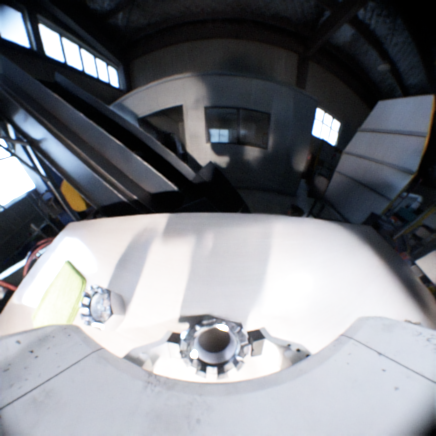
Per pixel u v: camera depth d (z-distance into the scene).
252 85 0.590
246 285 0.094
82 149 0.181
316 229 0.140
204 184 0.849
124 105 0.765
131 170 0.379
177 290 0.094
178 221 0.171
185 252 0.128
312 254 0.104
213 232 0.150
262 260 0.113
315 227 0.145
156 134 2.177
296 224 0.154
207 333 0.062
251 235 0.142
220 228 0.155
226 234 0.146
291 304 0.067
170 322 0.069
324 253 0.100
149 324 0.064
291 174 1.845
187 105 1.037
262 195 2.089
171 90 0.747
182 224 0.165
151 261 0.118
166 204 0.530
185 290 0.094
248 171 2.046
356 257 0.069
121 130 0.401
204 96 0.890
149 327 0.062
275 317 0.063
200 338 0.058
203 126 1.398
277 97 0.643
